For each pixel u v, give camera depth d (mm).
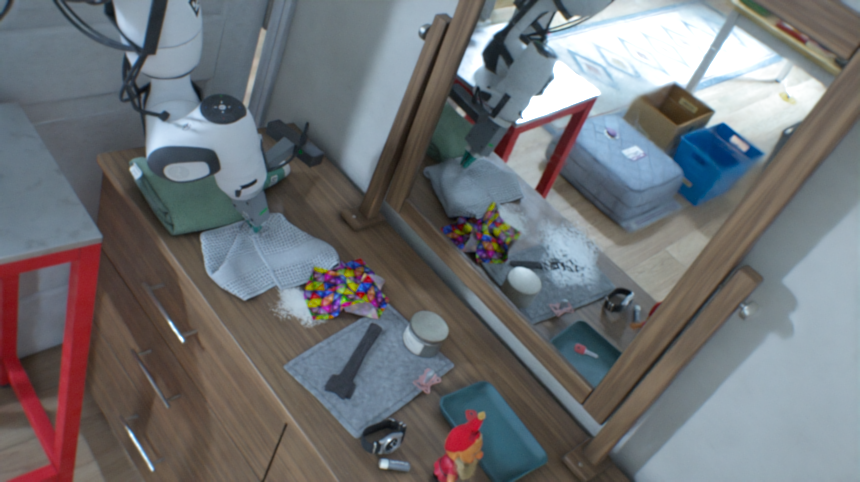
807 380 1150
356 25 1664
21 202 1333
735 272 1106
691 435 1315
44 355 2141
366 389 1339
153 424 1708
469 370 1465
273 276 1454
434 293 1591
